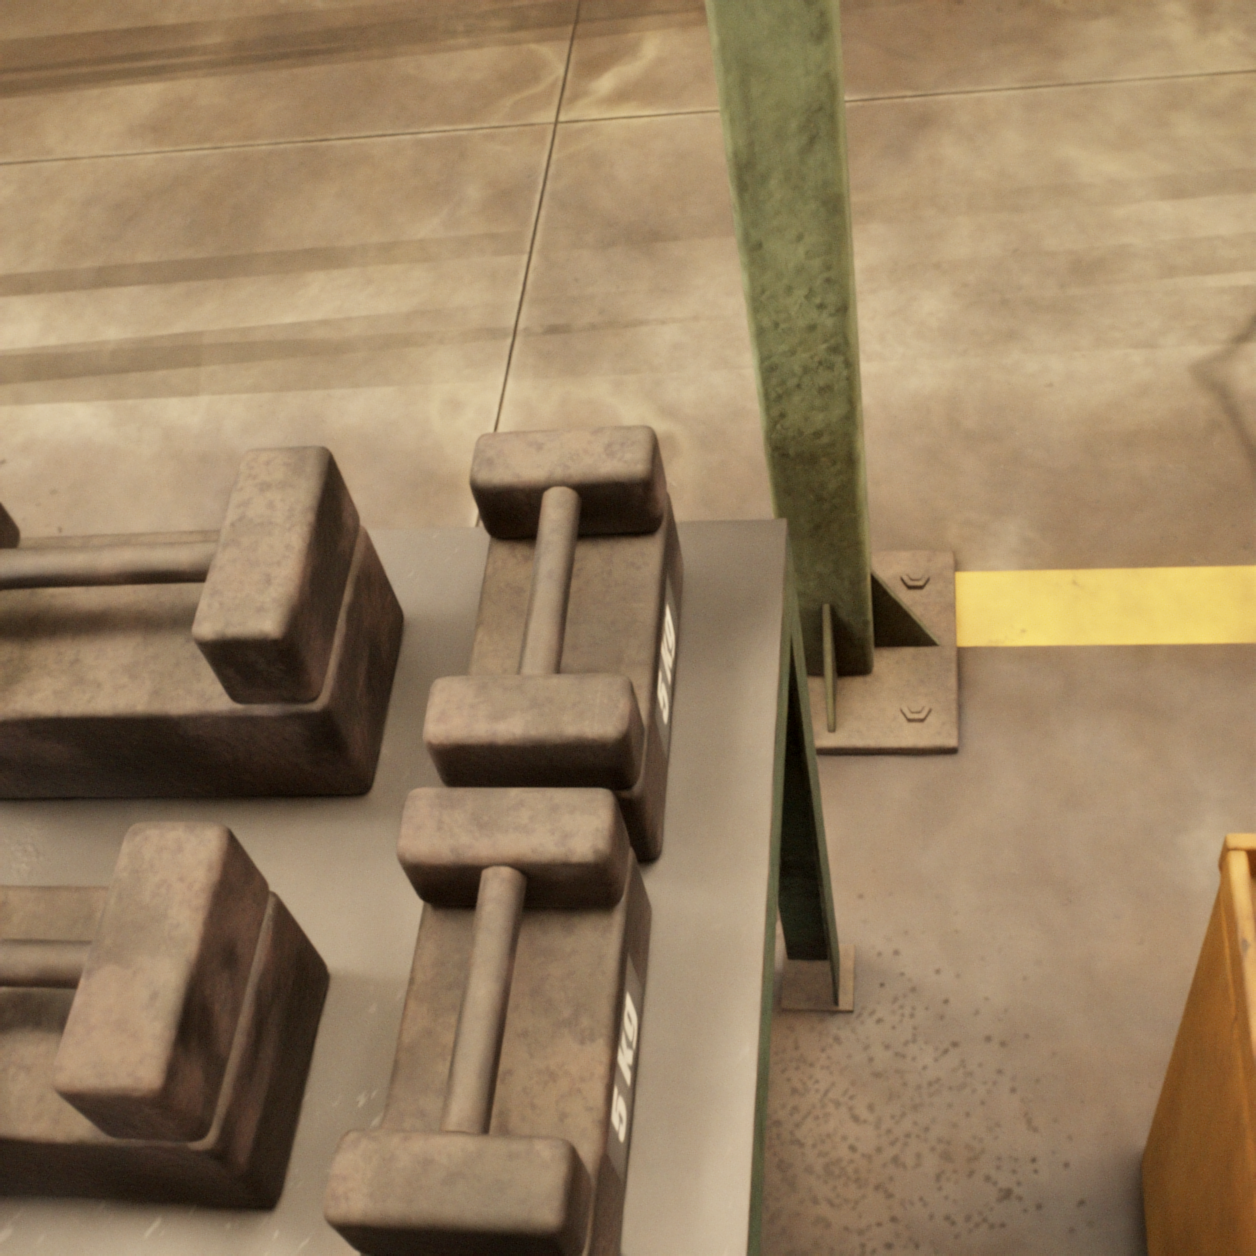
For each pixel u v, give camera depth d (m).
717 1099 0.573
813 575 1.105
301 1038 0.595
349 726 0.645
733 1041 0.584
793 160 0.832
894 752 1.164
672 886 0.624
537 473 0.639
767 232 0.871
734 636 0.689
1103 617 1.207
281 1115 0.576
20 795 0.693
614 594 0.645
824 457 1.009
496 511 0.654
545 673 0.588
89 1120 0.513
